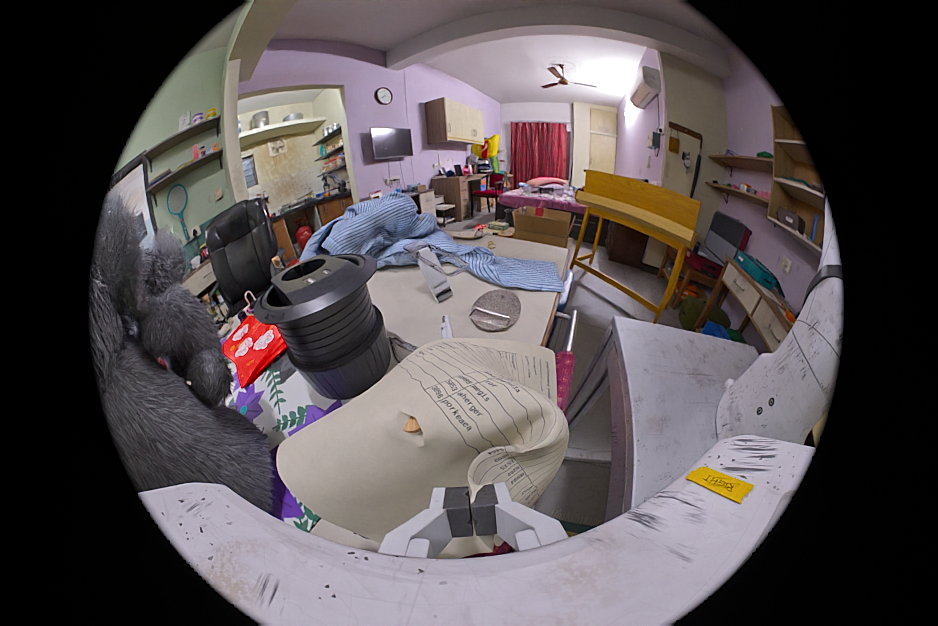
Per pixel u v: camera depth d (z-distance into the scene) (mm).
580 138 3833
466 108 2684
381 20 638
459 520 52
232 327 291
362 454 71
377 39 973
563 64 1635
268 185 2198
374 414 82
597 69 1471
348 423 80
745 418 64
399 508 78
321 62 839
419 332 268
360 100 1533
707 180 926
